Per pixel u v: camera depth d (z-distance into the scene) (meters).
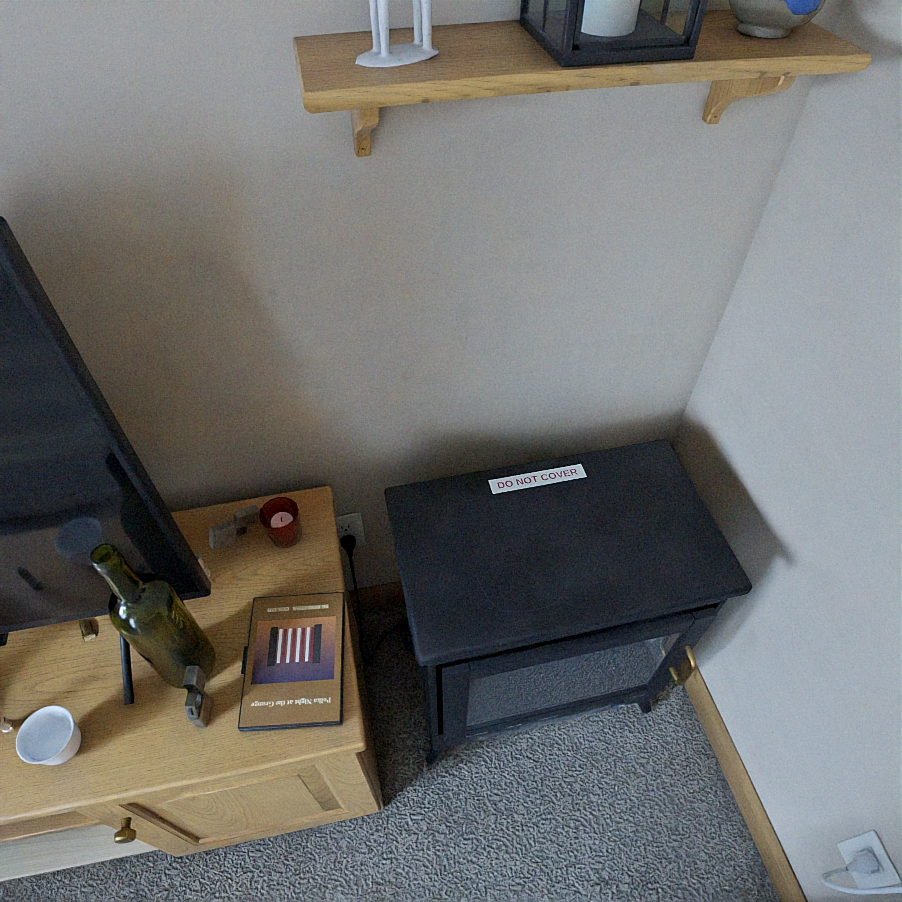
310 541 1.013
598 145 0.789
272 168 0.725
